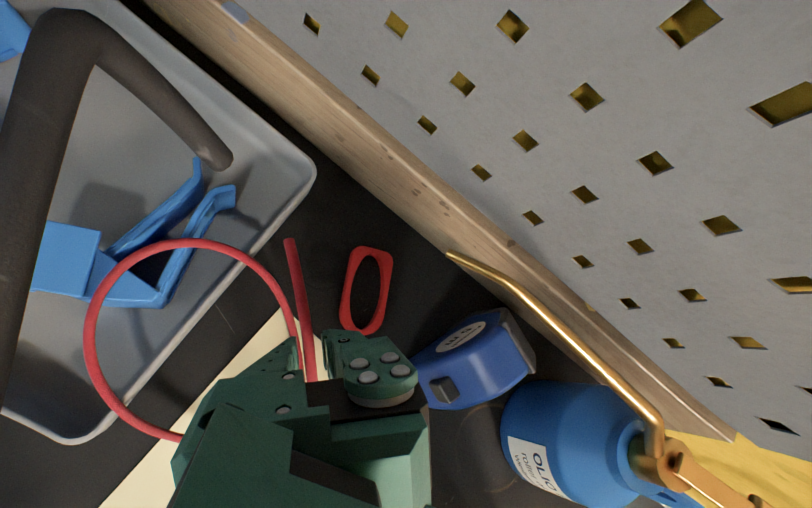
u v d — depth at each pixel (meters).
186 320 0.242
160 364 0.250
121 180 0.268
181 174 0.280
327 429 0.116
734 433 0.309
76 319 0.248
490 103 0.196
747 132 0.145
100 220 0.261
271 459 0.093
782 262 0.177
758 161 0.151
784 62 0.130
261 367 0.168
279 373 0.144
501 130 0.205
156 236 0.259
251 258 0.255
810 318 0.193
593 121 0.173
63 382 0.241
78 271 0.216
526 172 0.217
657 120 0.157
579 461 0.255
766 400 0.253
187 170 0.281
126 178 0.269
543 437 0.275
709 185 0.166
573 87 0.166
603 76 0.156
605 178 0.192
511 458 0.308
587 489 0.256
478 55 0.180
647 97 0.153
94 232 0.221
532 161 0.209
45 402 0.235
